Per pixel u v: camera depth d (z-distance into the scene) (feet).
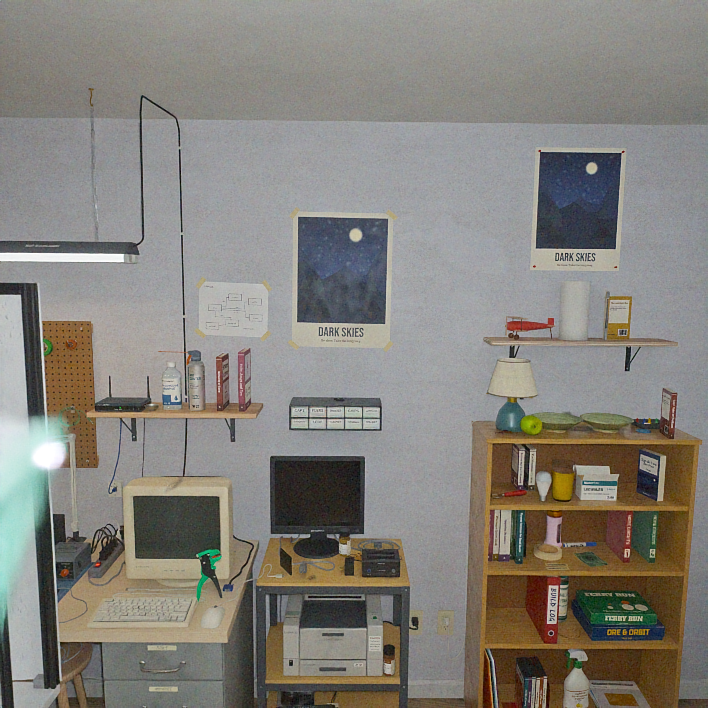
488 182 8.221
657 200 8.270
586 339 8.101
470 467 8.721
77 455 8.574
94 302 8.379
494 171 8.204
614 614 8.115
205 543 7.181
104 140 8.110
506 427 7.970
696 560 8.927
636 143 8.173
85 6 4.725
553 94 6.853
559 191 8.239
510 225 8.296
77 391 8.459
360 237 8.292
